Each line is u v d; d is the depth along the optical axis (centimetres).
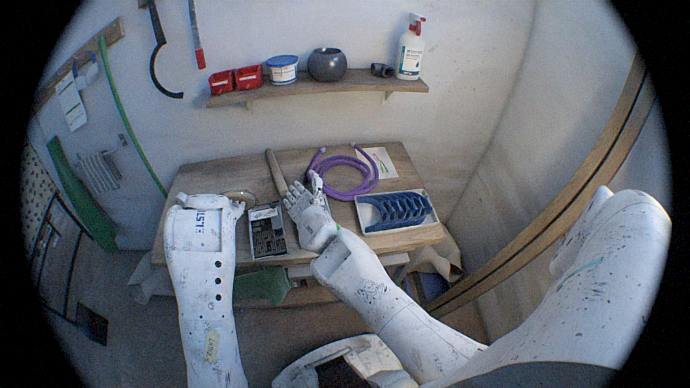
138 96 61.0
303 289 117.5
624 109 24.3
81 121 51.0
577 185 47.1
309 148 96.9
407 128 99.8
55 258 98.1
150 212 109.9
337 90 66.4
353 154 95.4
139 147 71.2
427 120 97.7
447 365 23.2
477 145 113.8
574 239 11.0
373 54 72.5
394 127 98.5
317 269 40.5
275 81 64.2
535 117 77.1
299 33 62.9
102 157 64.0
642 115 17.4
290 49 66.6
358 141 101.5
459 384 6.9
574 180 48.3
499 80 83.6
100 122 59.6
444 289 137.5
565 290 5.5
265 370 101.3
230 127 84.3
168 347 97.0
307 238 44.8
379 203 74.8
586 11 26.4
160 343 96.9
